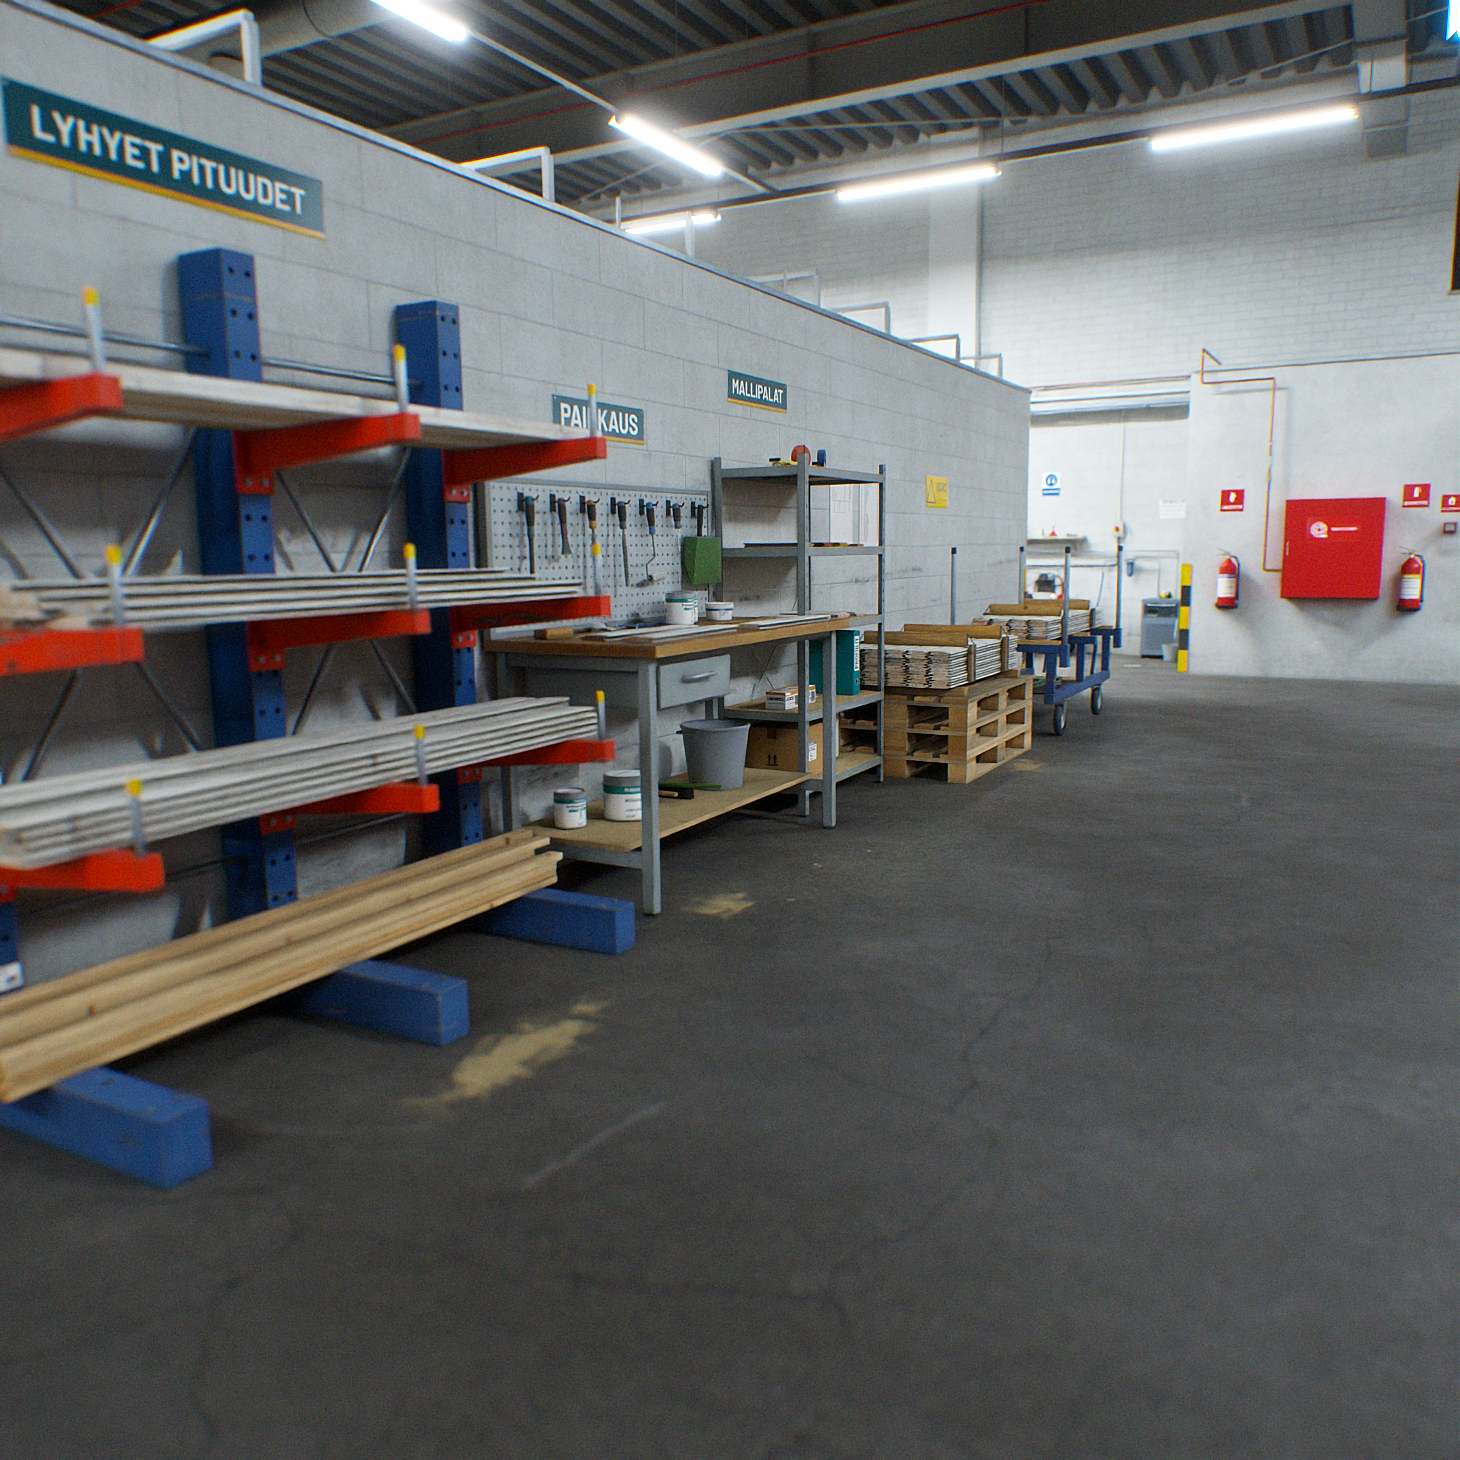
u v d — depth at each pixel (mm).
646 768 3877
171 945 2811
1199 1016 3083
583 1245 2099
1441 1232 2111
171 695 3092
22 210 2688
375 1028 3044
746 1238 2115
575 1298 1951
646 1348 1827
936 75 9934
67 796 2408
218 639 3130
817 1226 2150
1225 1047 2893
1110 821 5253
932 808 5550
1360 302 11627
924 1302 1931
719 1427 1662
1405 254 11396
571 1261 2052
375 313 3610
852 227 13982
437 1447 1630
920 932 3775
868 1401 1709
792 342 6005
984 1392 1725
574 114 11795
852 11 10325
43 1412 1705
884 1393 1725
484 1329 1876
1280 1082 2702
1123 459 12881
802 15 10239
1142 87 12036
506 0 9884
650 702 3841
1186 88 12102
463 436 3283
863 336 6760
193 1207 2234
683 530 5123
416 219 3731
